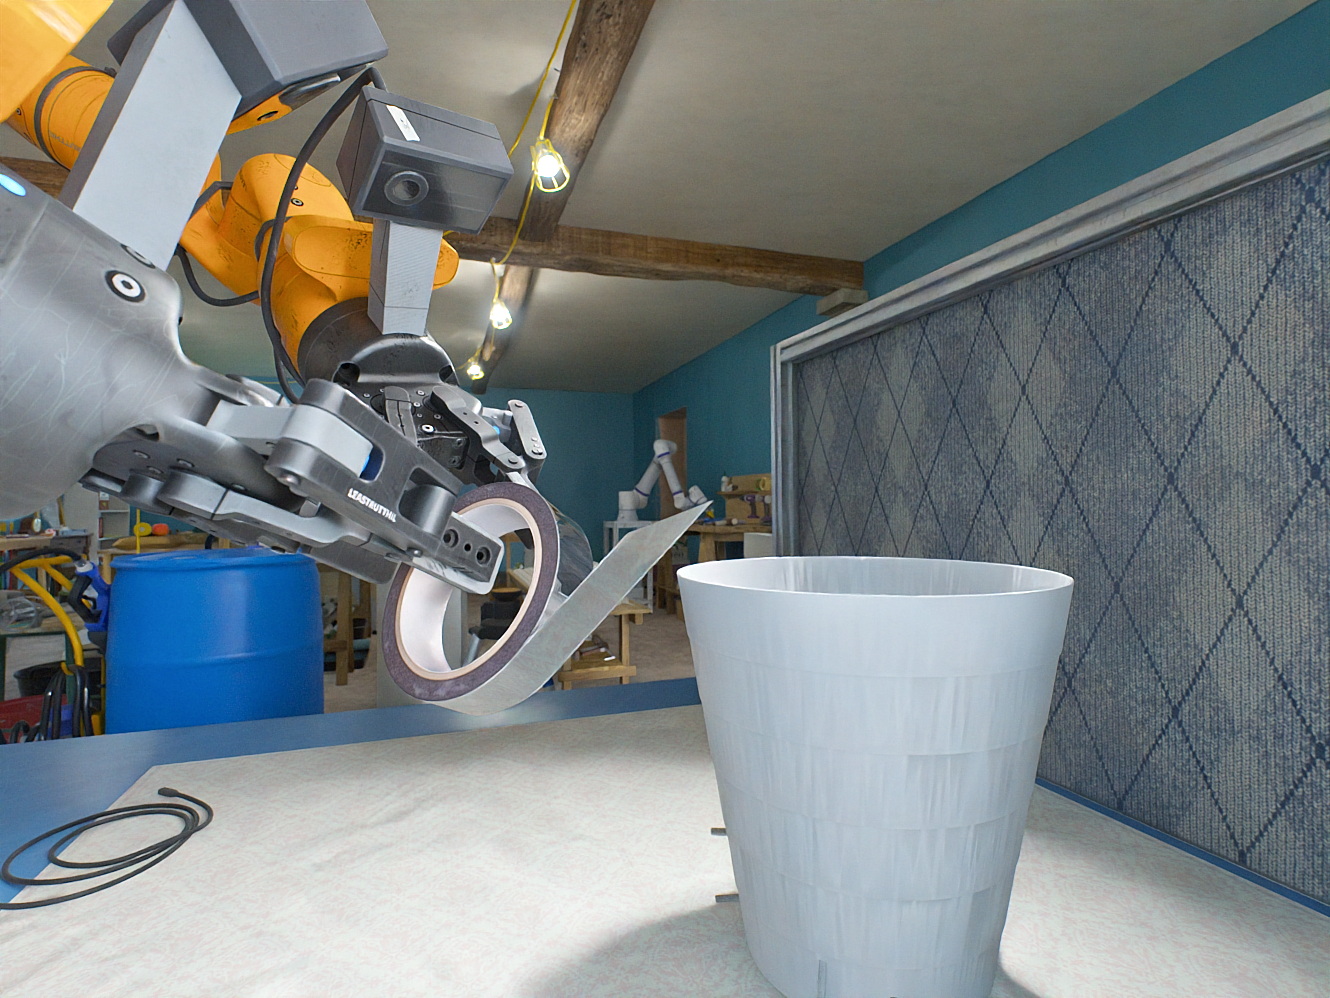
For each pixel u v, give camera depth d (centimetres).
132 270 16.1
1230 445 61.9
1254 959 48.6
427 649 30.5
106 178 17.0
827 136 304.3
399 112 29.5
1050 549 79.9
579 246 401.6
